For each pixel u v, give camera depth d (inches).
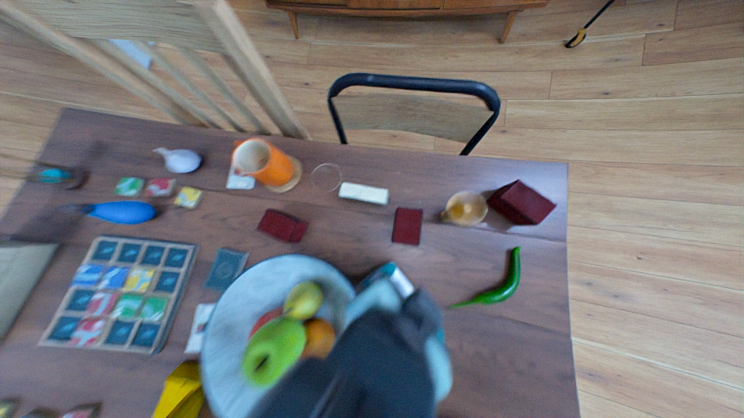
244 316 14.09
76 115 20.93
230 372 12.90
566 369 13.22
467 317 14.19
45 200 19.45
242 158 14.93
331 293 14.65
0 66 63.22
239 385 12.77
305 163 17.77
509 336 13.76
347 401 2.86
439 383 5.80
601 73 46.24
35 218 19.19
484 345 13.80
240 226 17.27
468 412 13.29
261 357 10.11
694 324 36.98
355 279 15.44
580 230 40.80
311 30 57.07
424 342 5.43
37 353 16.93
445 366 6.22
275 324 10.80
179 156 17.17
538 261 14.40
